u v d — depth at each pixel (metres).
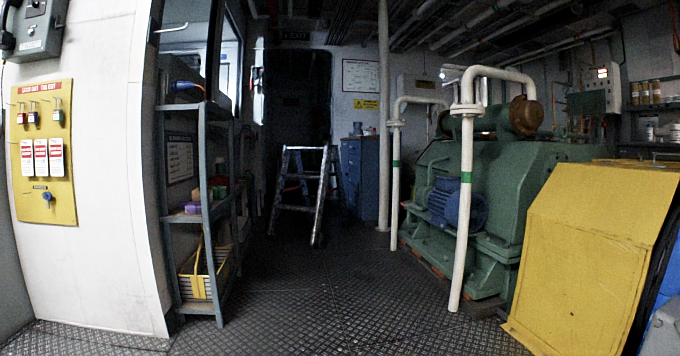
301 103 5.471
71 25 0.690
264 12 2.590
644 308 0.542
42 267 0.716
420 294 1.271
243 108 2.708
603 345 0.516
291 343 0.912
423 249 1.592
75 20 0.692
